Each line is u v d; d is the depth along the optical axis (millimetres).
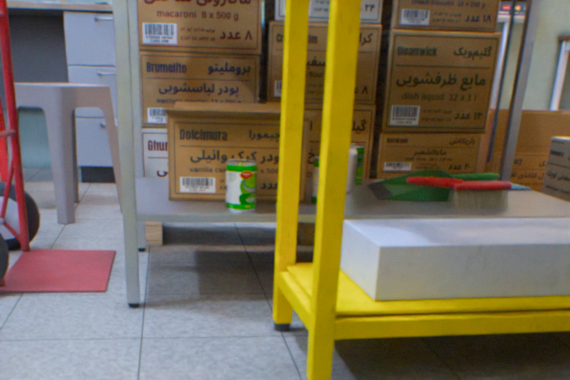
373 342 1452
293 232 1406
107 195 2966
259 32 1988
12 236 2033
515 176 2347
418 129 2162
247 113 1535
